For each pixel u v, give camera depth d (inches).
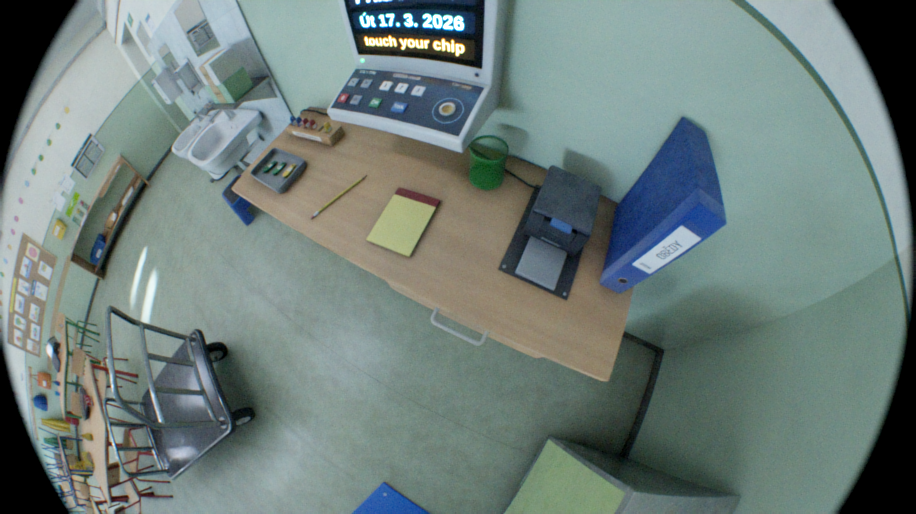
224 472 35.61
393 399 46.34
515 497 33.50
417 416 45.00
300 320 52.70
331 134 25.56
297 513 34.02
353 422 44.29
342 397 46.31
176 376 35.10
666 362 41.89
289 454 40.39
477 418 44.63
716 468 15.71
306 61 22.87
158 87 32.03
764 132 7.76
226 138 41.60
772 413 11.68
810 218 7.56
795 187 7.76
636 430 39.06
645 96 12.78
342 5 13.03
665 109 12.56
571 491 22.17
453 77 16.98
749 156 10.01
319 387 46.98
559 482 25.89
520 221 21.70
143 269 59.77
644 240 13.87
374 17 13.69
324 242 21.65
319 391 46.64
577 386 45.99
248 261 58.99
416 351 50.09
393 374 48.32
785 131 6.15
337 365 48.93
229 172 74.52
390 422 44.48
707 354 30.64
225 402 34.94
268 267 58.08
